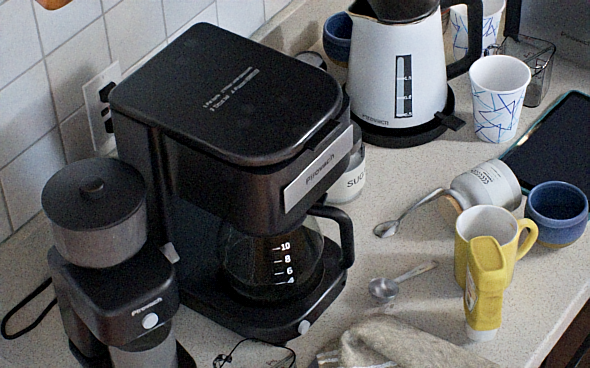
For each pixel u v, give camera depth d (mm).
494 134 1964
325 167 1563
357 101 1969
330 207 1634
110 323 1513
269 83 1567
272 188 1494
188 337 1717
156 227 1669
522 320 1719
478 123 1968
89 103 1749
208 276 1739
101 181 1493
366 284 1775
